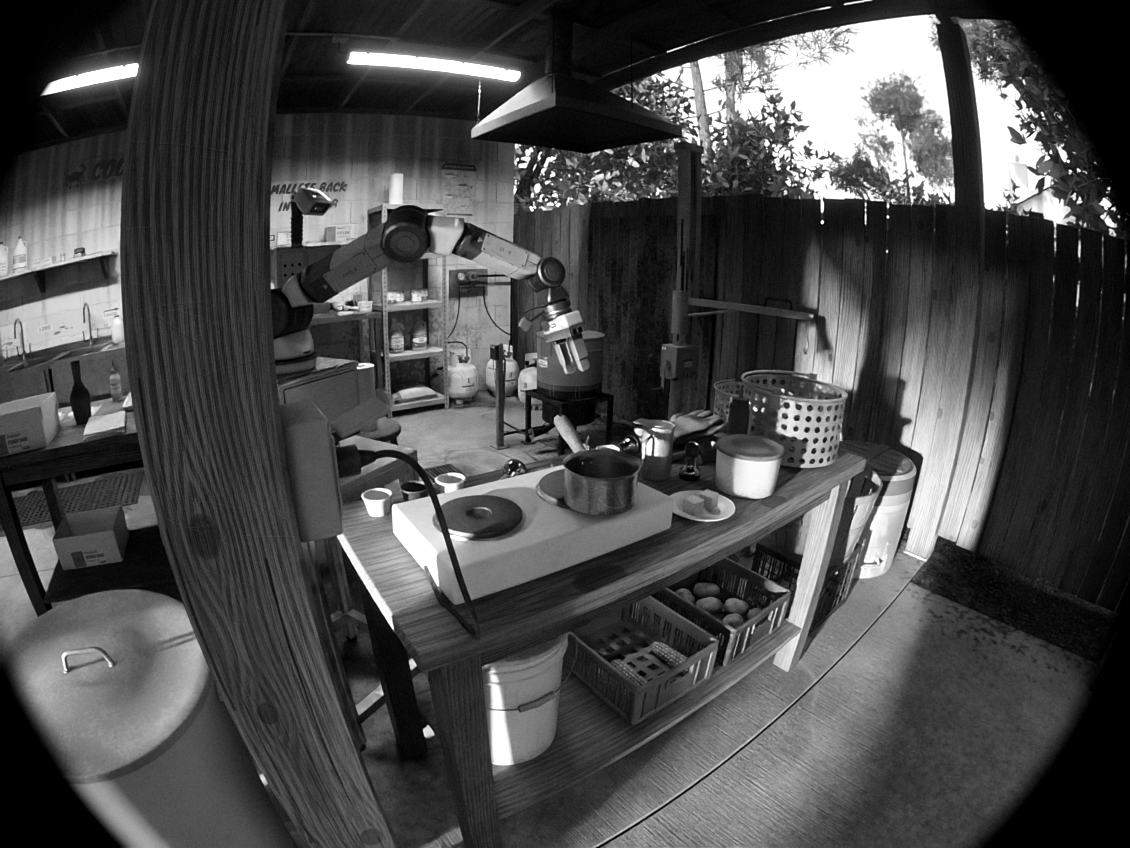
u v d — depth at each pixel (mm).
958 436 2017
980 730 1127
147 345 349
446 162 4523
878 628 1776
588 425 4318
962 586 1945
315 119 3723
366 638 1792
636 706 1185
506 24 2725
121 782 436
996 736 1073
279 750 497
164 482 381
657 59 3375
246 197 369
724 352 3427
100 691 549
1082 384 1545
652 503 994
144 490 2775
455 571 642
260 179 371
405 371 4855
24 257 2388
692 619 1506
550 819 1106
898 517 2061
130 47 1692
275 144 3597
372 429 2299
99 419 1521
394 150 4214
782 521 1284
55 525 1717
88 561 1578
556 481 1063
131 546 1802
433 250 1088
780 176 4931
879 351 2528
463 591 648
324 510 505
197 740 592
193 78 303
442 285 4377
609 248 4148
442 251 1094
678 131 3091
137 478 2930
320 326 4287
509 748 1063
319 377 1193
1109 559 1418
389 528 1030
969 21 8251
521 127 3454
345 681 1208
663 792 1183
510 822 1092
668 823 1078
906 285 2309
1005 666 1372
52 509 1700
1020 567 1884
